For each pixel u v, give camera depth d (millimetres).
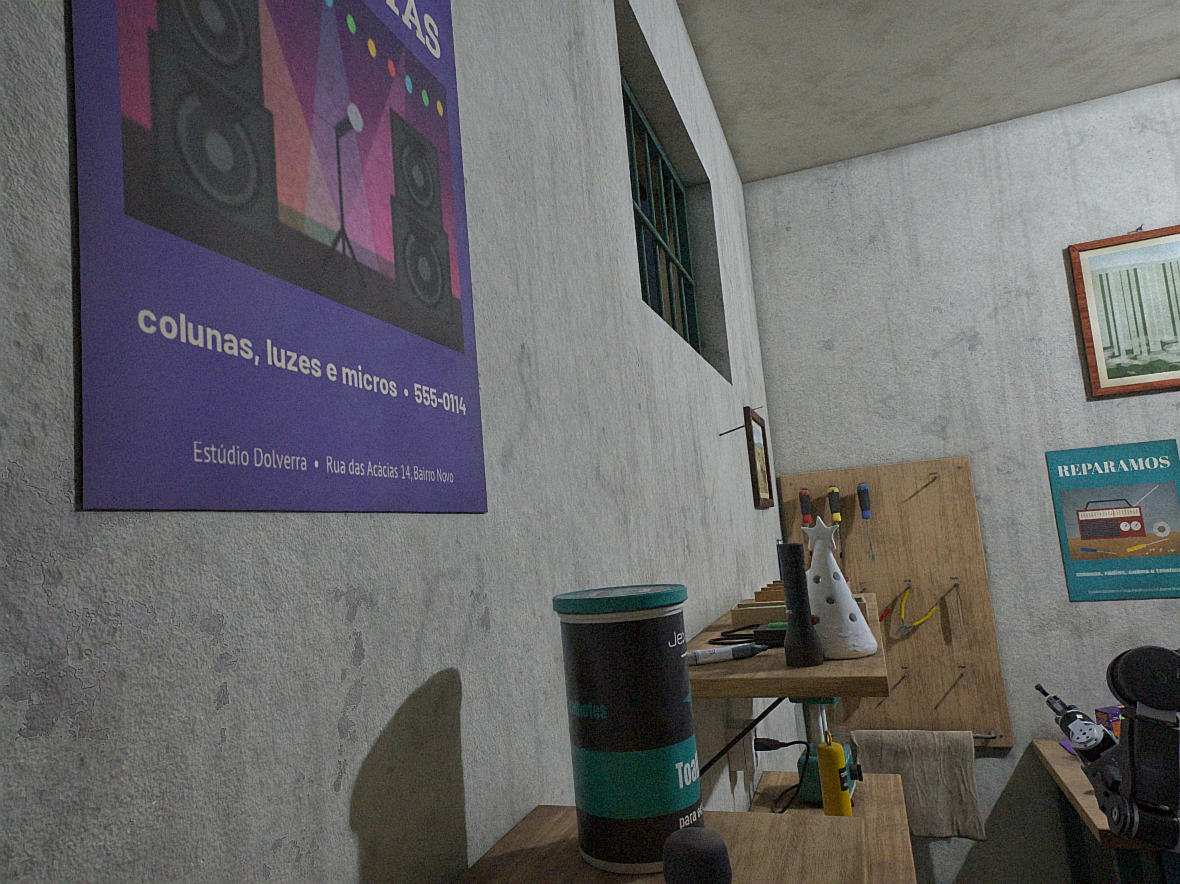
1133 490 2181
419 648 449
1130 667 1300
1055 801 2190
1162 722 1285
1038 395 2276
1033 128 2337
